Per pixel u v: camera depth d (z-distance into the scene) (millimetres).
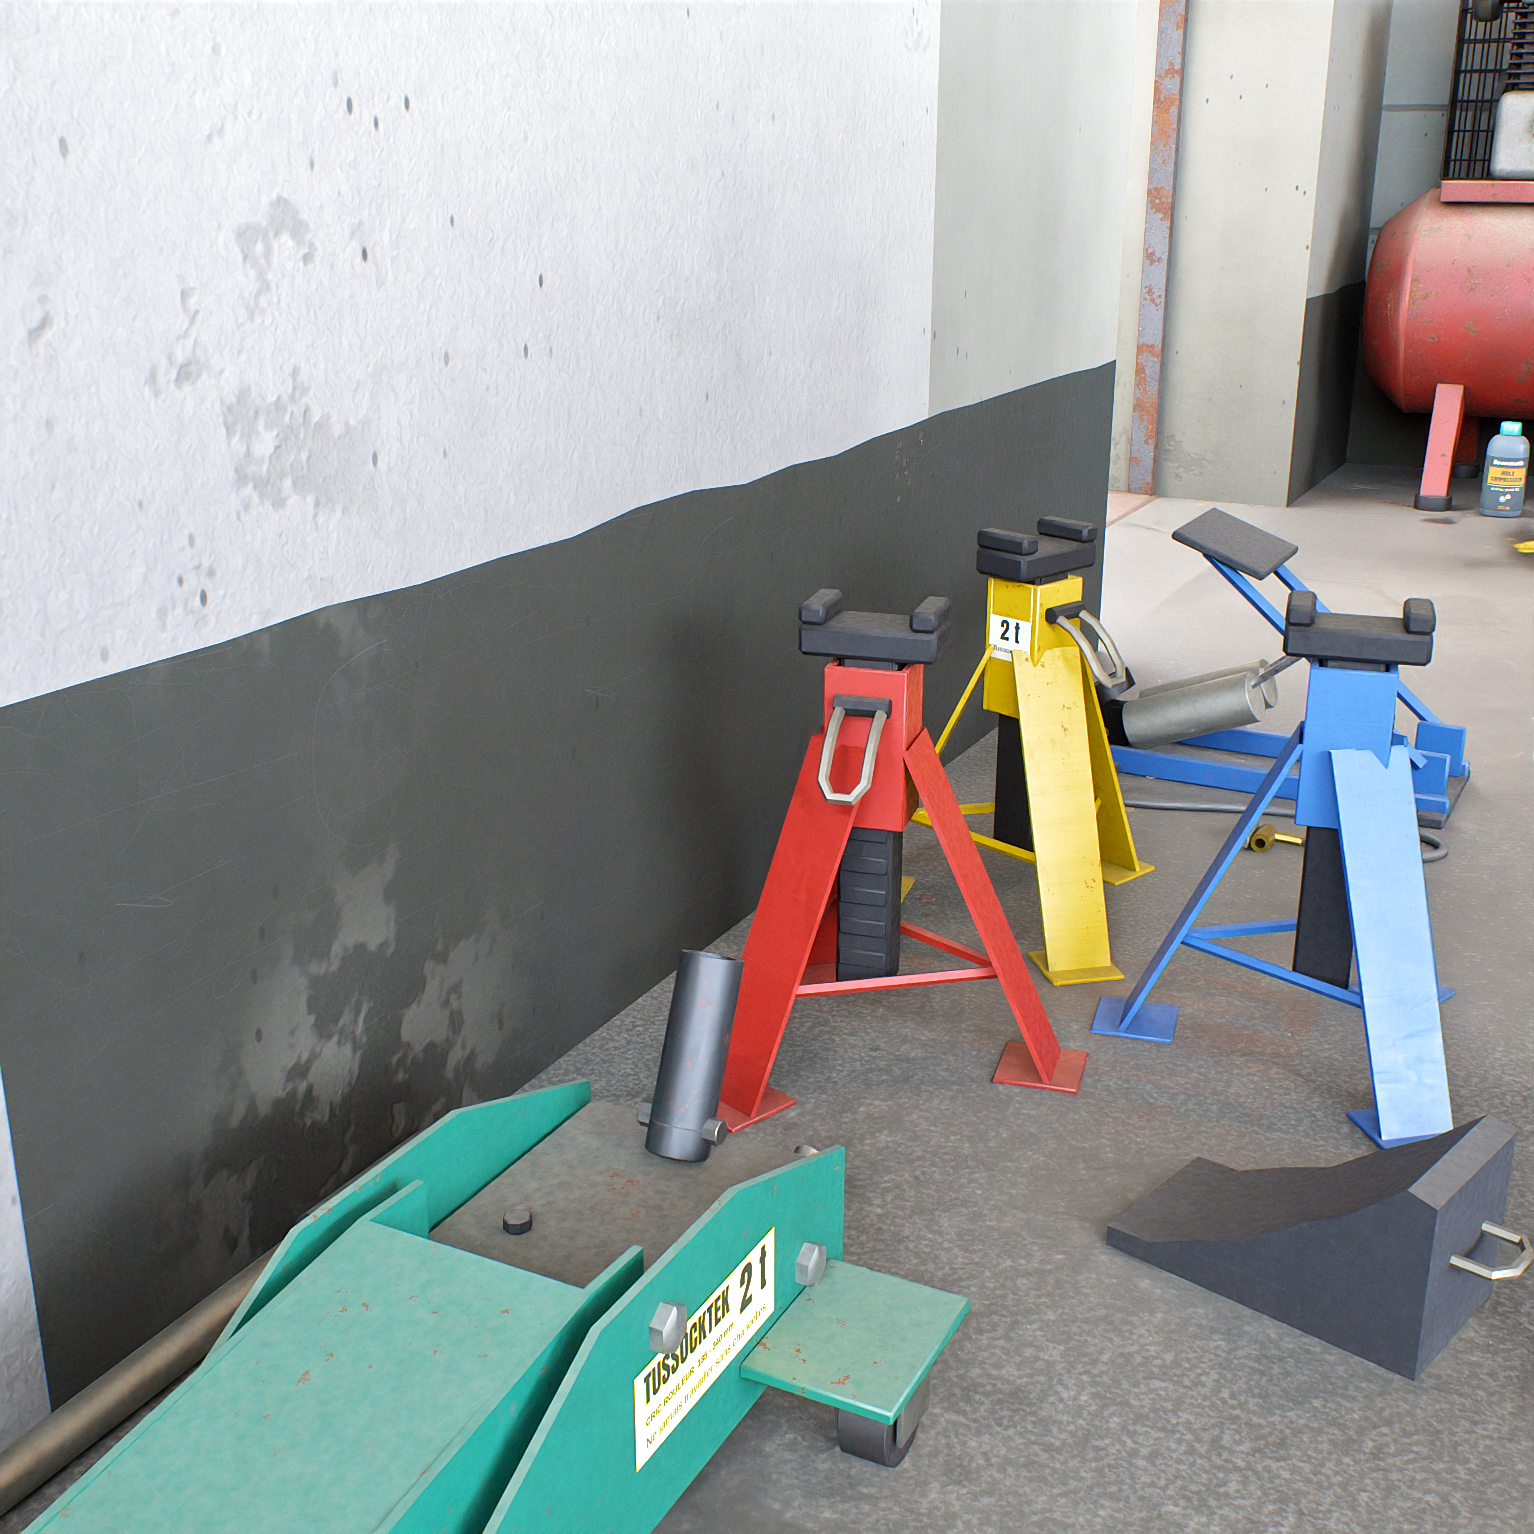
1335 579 2355
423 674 920
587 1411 618
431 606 918
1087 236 1767
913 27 1335
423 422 891
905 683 1013
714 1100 797
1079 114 1693
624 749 1112
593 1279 715
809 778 1047
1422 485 2821
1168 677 1907
